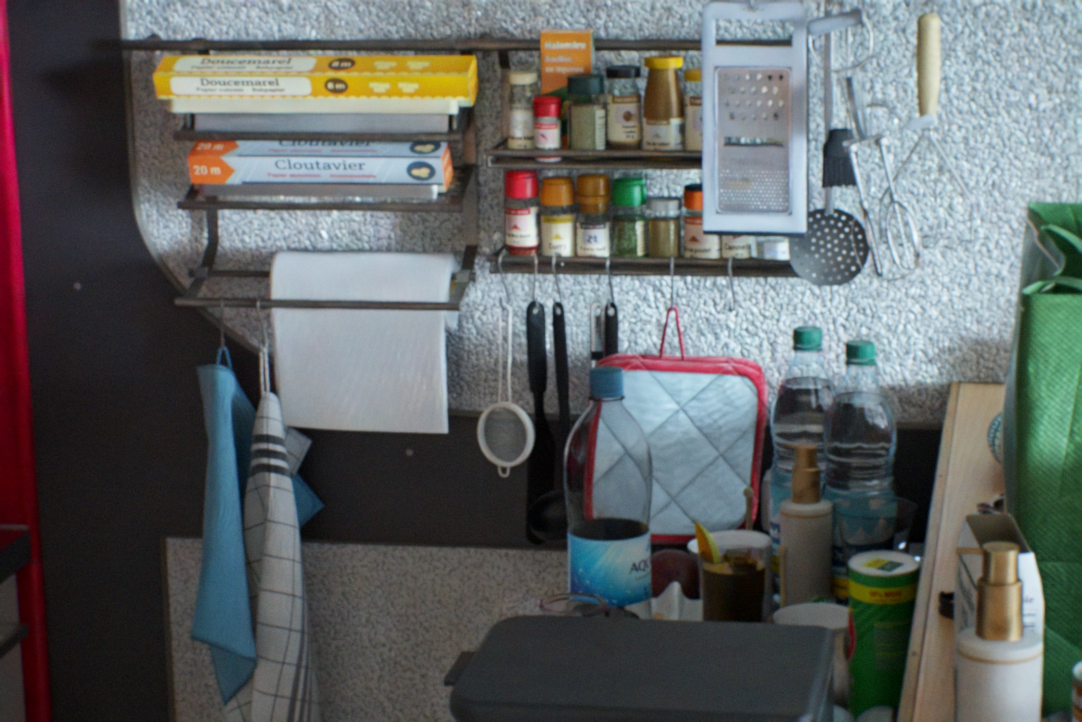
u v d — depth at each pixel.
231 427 3.140
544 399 3.216
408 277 3.107
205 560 3.115
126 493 3.332
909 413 3.139
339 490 3.280
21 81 3.235
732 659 1.835
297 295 3.129
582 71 3.056
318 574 3.319
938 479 2.710
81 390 3.312
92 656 3.391
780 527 2.869
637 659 1.839
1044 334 1.979
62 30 3.212
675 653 1.849
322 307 3.103
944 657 2.188
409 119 3.079
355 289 3.116
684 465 3.076
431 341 3.112
